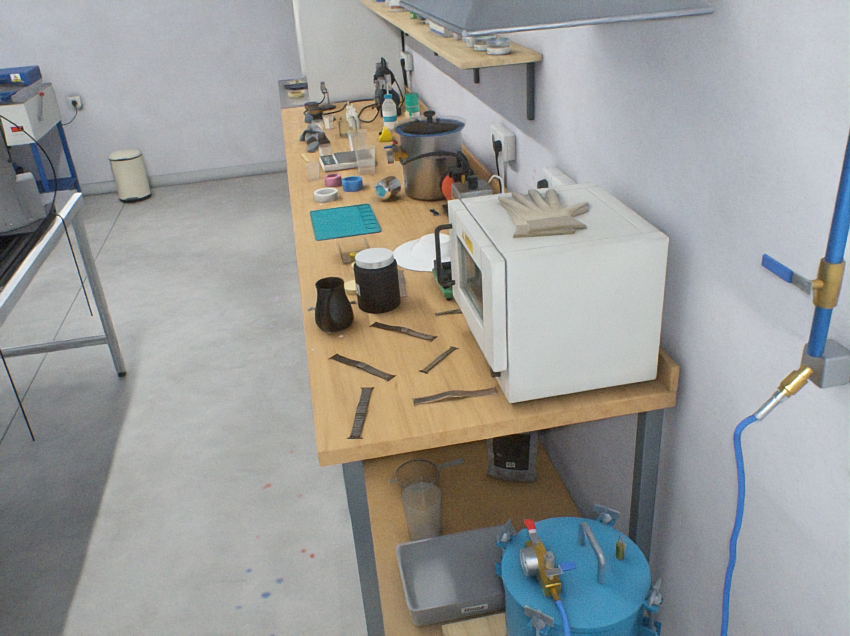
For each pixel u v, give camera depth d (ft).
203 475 9.367
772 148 3.779
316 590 7.601
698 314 4.759
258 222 17.564
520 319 4.741
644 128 5.115
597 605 4.145
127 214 18.771
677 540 5.557
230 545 8.251
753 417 3.555
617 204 5.250
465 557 6.968
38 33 18.595
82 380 11.652
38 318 13.753
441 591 6.633
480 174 9.483
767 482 4.265
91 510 8.928
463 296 5.526
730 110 4.090
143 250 16.464
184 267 15.435
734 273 4.285
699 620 5.389
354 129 12.478
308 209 9.014
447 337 5.990
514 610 4.341
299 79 17.171
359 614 7.297
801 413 3.862
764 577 4.444
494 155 9.062
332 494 8.882
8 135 16.962
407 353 5.809
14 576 8.063
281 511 8.681
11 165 8.621
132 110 19.783
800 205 3.631
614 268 4.702
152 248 16.535
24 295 14.731
